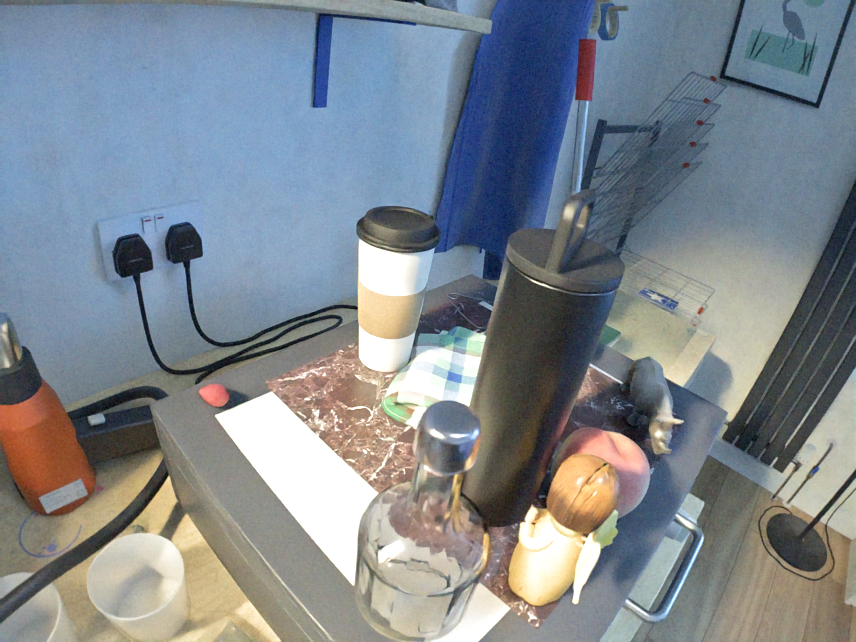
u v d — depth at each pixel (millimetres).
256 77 629
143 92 528
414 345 579
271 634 409
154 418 441
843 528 1626
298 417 456
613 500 273
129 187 569
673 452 483
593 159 1390
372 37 735
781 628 1287
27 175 468
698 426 524
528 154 1025
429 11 536
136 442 533
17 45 401
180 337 726
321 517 368
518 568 318
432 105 906
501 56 950
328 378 511
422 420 226
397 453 437
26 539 425
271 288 822
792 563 1499
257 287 799
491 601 326
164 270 658
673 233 1853
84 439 477
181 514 501
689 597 1391
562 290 268
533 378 300
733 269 1729
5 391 384
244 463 400
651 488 437
